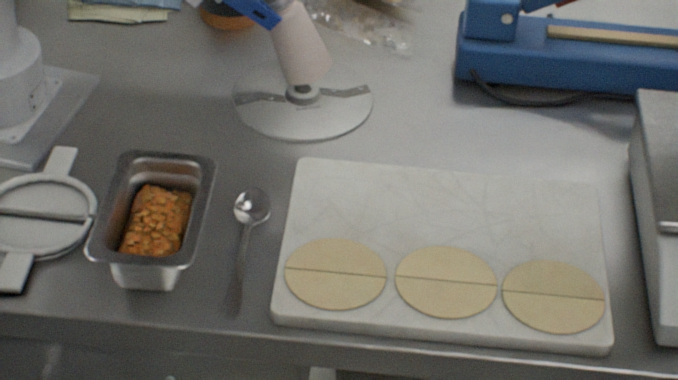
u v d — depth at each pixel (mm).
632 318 1243
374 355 1203
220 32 1608
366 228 1301
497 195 1354
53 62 1537
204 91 1506
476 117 1493
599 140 1470
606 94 1532
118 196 1251
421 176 1372
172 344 1219
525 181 1375
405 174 1374
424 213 1324
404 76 1552
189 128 1448
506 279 1247
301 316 1199
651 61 1496
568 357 1198
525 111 1507
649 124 1338
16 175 1366
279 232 1316
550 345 1193
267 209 1333
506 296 1228
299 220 1305
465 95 1527
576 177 1413
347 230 1297
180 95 1497
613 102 1531
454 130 1471
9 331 1228
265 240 1305
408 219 1315
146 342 1220
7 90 1373
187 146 1421
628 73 1505
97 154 1402
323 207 1323
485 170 1415
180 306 1225
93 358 1255
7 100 1380
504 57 1506
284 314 1199
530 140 1463
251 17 1296
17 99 1388
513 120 1492
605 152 1452
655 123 1339
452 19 1661
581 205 1348
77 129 1435
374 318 1200
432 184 1362
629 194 1395
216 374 1254
